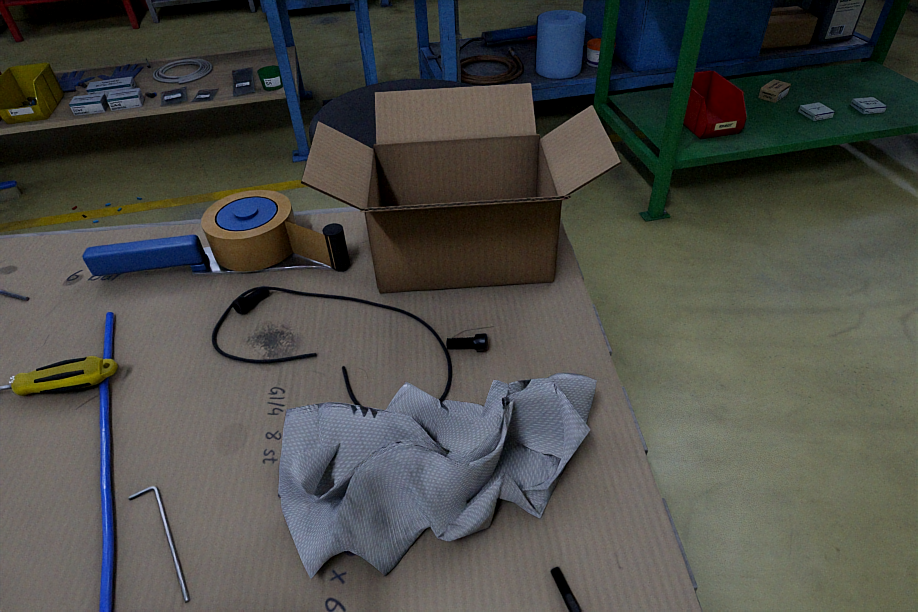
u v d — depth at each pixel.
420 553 0.468
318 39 3.481
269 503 0.505
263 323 0.668
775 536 1.202
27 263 0.769
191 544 0.481
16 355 0.646
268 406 0.582
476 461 0.446
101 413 0.573
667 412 1.437
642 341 1.612
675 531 0.478
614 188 2.177
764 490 1.277
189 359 0.632
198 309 0.690
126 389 0.605
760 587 1.131
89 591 0.456
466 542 0.473
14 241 0.807
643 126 2.095
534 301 0.678
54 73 2.584
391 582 0.452
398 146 0.730
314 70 3.129
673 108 1.770
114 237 0.804
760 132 2.031
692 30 1.615
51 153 2.557
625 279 1.802
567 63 2.409
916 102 2.154
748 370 1.523
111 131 2.691
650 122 2.115
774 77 2.359
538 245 0.662
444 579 0.453
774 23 2.526
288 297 0.699
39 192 2.319
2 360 0.642
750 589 1.129
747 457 1.338
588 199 2.130
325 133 0.689
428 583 0.451
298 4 3.748
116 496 0.515
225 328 0.665
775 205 2.059
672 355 1.571
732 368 1.530
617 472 0.514
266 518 0.495
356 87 2.944
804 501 1.255
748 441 1.369
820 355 1.551
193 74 2.487
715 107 2.127
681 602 0.434
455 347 0.621
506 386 0.514
